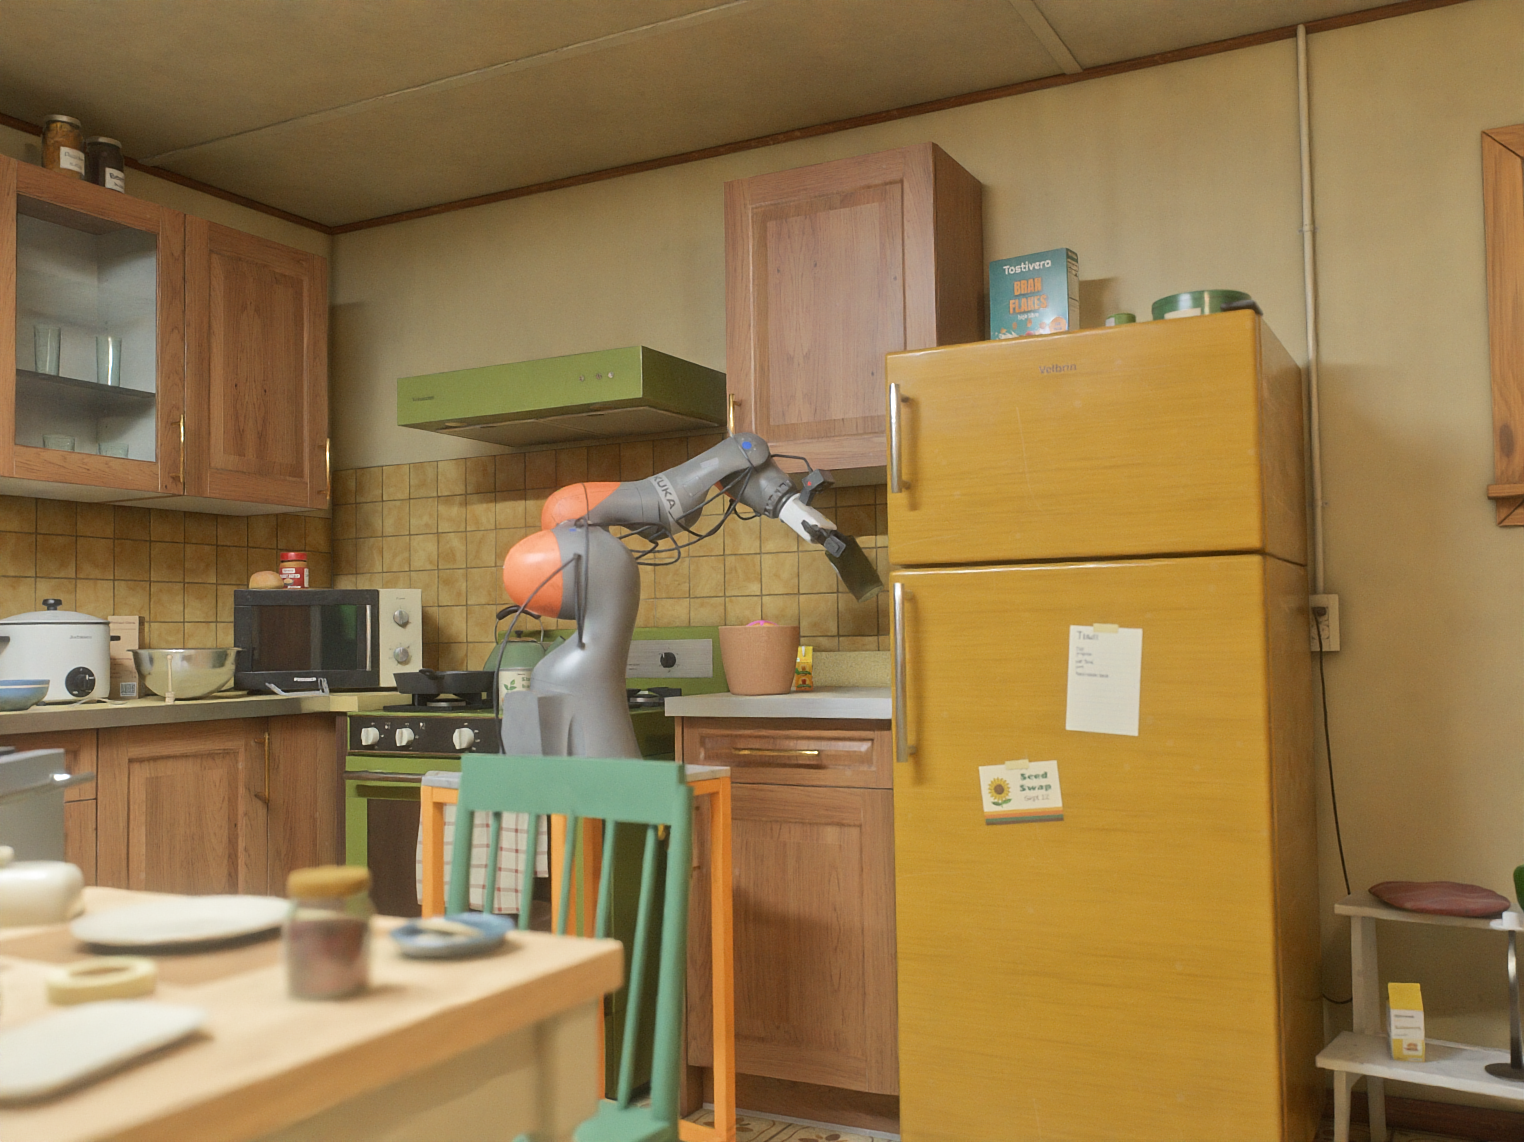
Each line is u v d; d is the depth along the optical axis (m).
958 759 2.605
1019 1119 2.527
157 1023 1.003
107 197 3.278
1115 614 2.475
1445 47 2.880
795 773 2.885
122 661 3.451
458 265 4.114
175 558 3.804
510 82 3.246
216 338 3.552
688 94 3.334
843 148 3.528
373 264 4.275
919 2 2.871
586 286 3.892
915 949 2.633
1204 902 2.387
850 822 2.823
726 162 3.690
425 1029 1.041
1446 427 2.856
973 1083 2.570
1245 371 2.384
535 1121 1.217
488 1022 1.106
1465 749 2.820
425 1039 1.041
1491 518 2.812
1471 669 2.820
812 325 3.182
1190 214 3.114
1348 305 2.952
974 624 2.599
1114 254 3.192
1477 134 2.847
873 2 2.868
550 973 1.179
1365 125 2.948
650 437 3.775
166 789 3.076
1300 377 2.937
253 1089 0.897
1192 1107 2.385
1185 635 2.416
